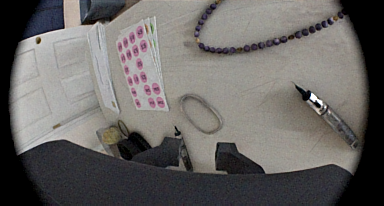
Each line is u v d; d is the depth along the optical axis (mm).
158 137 272
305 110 105
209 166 219
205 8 123
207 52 143
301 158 122
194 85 171
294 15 80
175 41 160
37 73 706
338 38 62
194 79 167
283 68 106
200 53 148
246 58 123
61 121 941
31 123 669
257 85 127
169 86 196
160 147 88
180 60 167
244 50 116
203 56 148
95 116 1308
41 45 686
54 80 862
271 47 105
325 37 71
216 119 172
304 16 75
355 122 69
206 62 149
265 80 120
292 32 88
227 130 169
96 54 293
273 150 141
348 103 73
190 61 160
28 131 630
